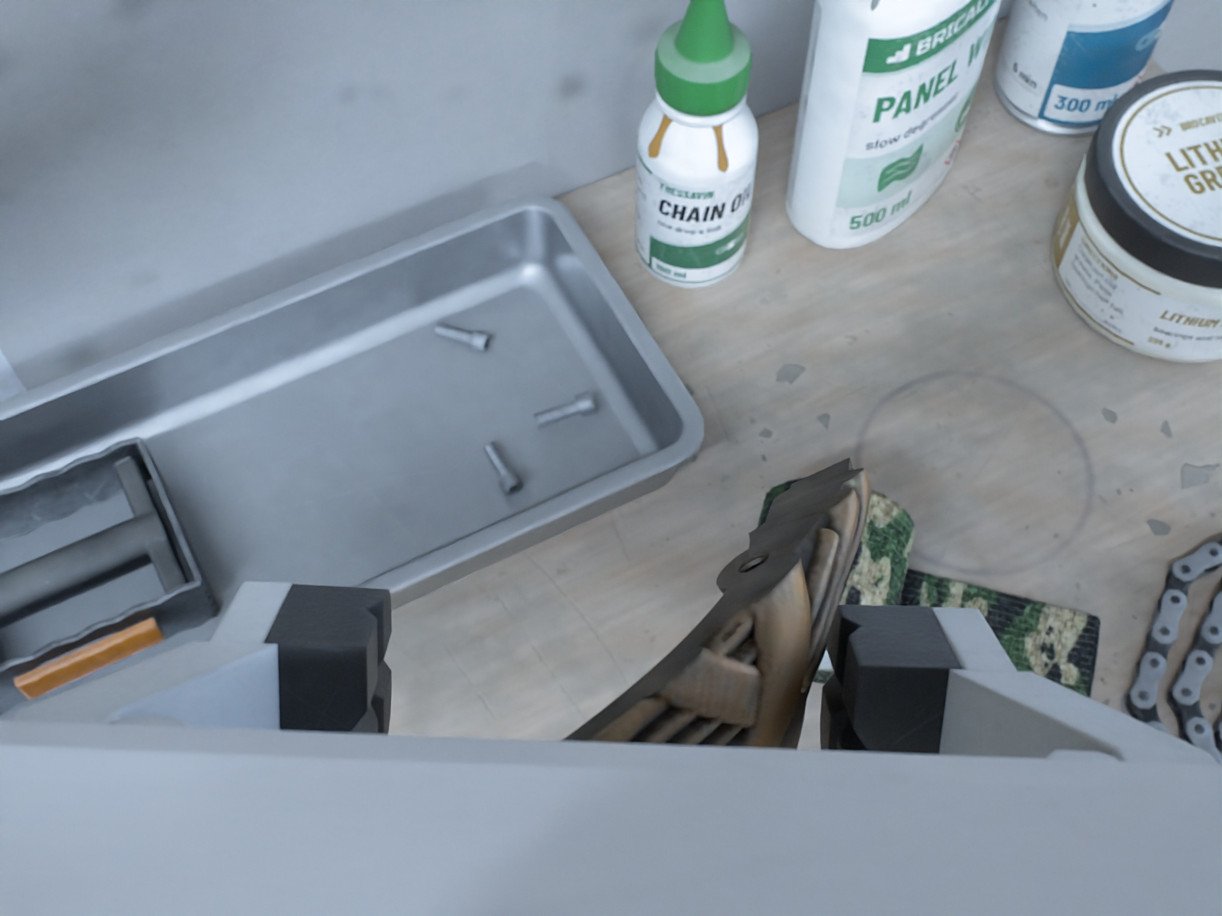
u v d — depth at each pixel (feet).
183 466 1.790
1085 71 1.932
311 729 0.460
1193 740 1.582
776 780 0.326
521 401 1.829
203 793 0.313
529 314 1.895
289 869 0.289
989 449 1.796
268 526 1.747
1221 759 1.571
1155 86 1.809
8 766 0.320
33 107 1.499
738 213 1.814
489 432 1.807
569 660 1.667
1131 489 1.765
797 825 0.310
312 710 0.458
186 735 0.339
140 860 0.290
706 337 1.884
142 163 1.624
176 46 1.522
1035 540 1.733
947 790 0.325
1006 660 0.459
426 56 1.695
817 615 0.472
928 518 1.750
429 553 1.726
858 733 0.460
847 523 0.488
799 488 0.525
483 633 1.685
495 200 1.957
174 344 1.753
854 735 0.476
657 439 1.779
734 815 0.313
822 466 1.787
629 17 1.800
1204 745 1.579
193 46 1.532
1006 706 0.432
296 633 0.459
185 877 0.285
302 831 0.301
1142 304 1.782
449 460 1.788
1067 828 0.313
